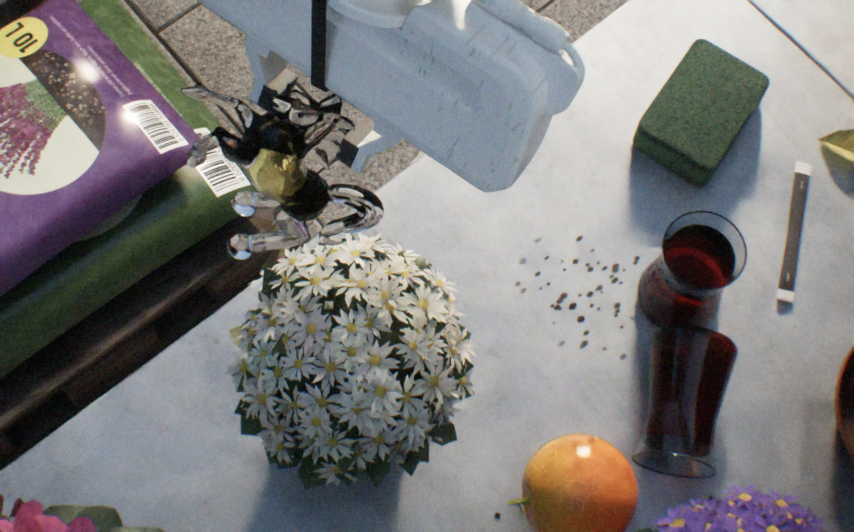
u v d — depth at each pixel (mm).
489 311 978
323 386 764
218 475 925
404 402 764
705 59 1034
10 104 1639
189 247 1782
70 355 1715
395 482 923
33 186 1593
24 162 1605
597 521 842
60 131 1627
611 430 939
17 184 1592
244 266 1827
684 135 1006
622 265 994
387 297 777
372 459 811
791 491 918
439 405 784
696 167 1000
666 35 1081
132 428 939
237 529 908
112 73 1691
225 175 1737
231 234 1790
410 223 1009
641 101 1054
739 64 1033
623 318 976
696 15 1089
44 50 1683
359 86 638
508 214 1012
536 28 586
